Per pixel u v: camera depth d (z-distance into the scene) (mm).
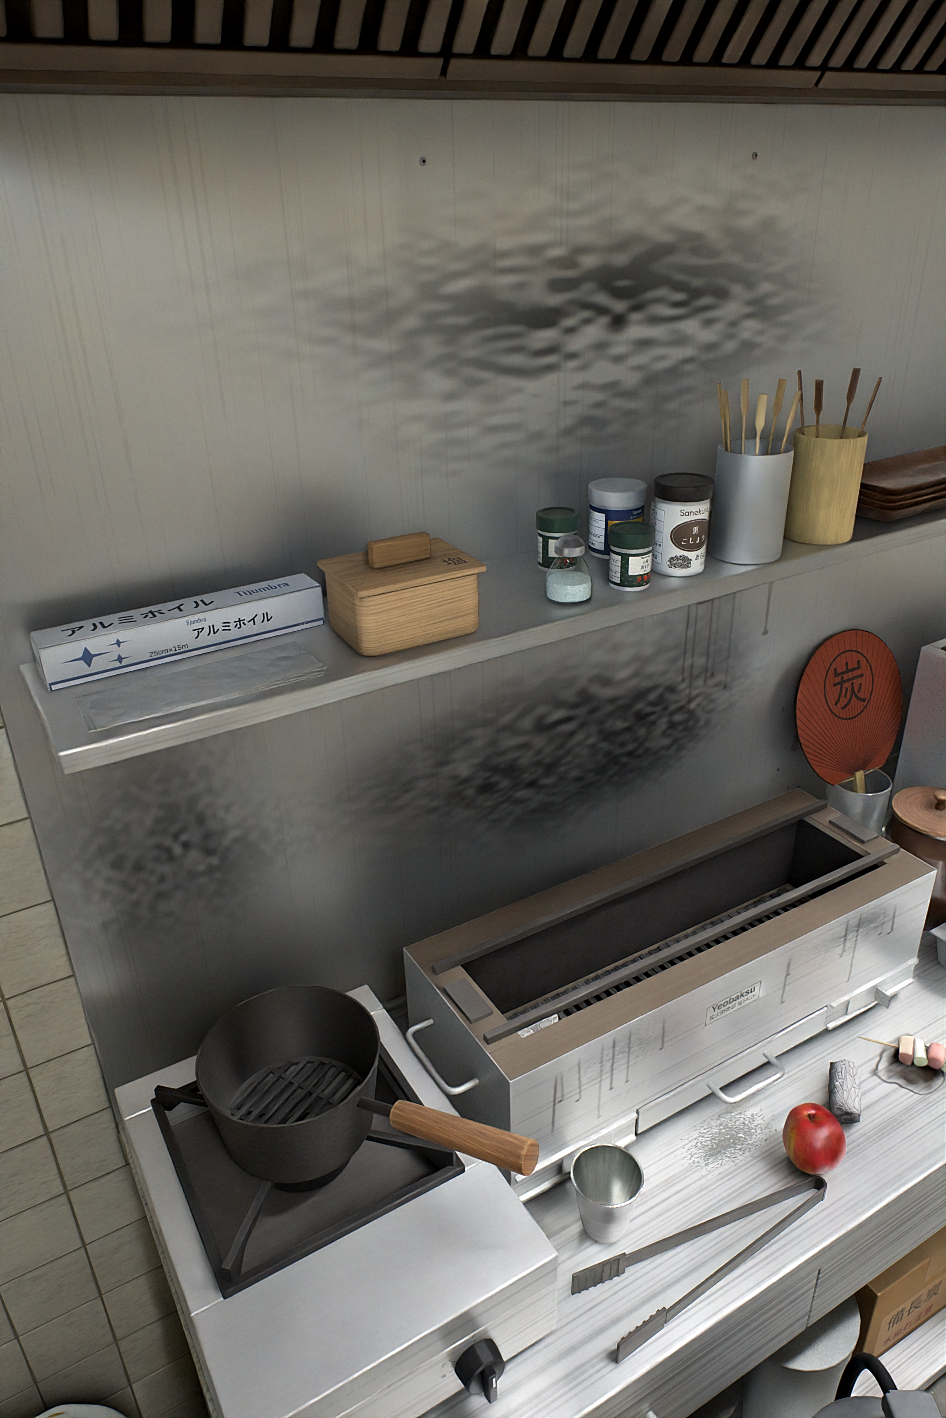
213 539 960
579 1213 1060
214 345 890
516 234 994
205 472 930
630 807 1431
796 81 996
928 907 1407
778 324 1215
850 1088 1154
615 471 1176
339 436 984
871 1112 1163
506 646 944
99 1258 1258
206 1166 1012
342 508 1016
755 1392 1401
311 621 964
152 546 932
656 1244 1002
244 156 842
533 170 977
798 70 986
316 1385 788
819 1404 1386
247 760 1076
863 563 1482
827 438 1156
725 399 1026
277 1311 841
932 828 1360
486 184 958
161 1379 1410
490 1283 857
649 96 953
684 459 1223
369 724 1140
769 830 1324
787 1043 1221
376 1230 904
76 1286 1257
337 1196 977
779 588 1408
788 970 1156
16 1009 1057
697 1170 1102
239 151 838
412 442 1027
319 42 768
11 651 905
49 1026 1086
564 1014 1222
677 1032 1087
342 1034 1020
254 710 833
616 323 1094
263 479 961
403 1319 832
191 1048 1195
